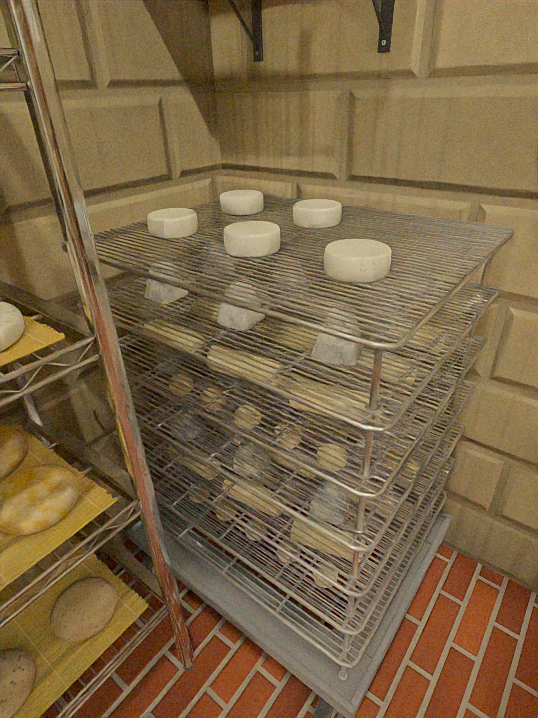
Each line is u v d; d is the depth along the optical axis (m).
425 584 1.183
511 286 0.871
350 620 0.763
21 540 0.654
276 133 1.040
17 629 0.838
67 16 0.787
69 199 0.476
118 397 0.611
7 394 0.903
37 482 0.682
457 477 1.149
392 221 0.837
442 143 0.837
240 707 0.961
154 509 0.741
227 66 1.043
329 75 0.909
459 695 0.968
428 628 1.088
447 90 0.795
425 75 0.806
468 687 0.980
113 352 0.580
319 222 0.794
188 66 1.011
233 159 1.148
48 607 0.872
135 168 0.981
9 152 0.778
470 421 1.055
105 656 1.055
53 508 0.655
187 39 0.989
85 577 0.924
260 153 1.091
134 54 0.903
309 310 0.516
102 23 0.837
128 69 0.903
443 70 0.786
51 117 0.437
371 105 0.885
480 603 1.136
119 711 0.961
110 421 1.138
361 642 0.925
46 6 0.757
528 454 1.001
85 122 0.866
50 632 0.833
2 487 0.680
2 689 0.719
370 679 0.862
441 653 1.040
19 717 0.720
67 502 0.672
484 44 0.735
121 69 0.891
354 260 0.562
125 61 0.893
